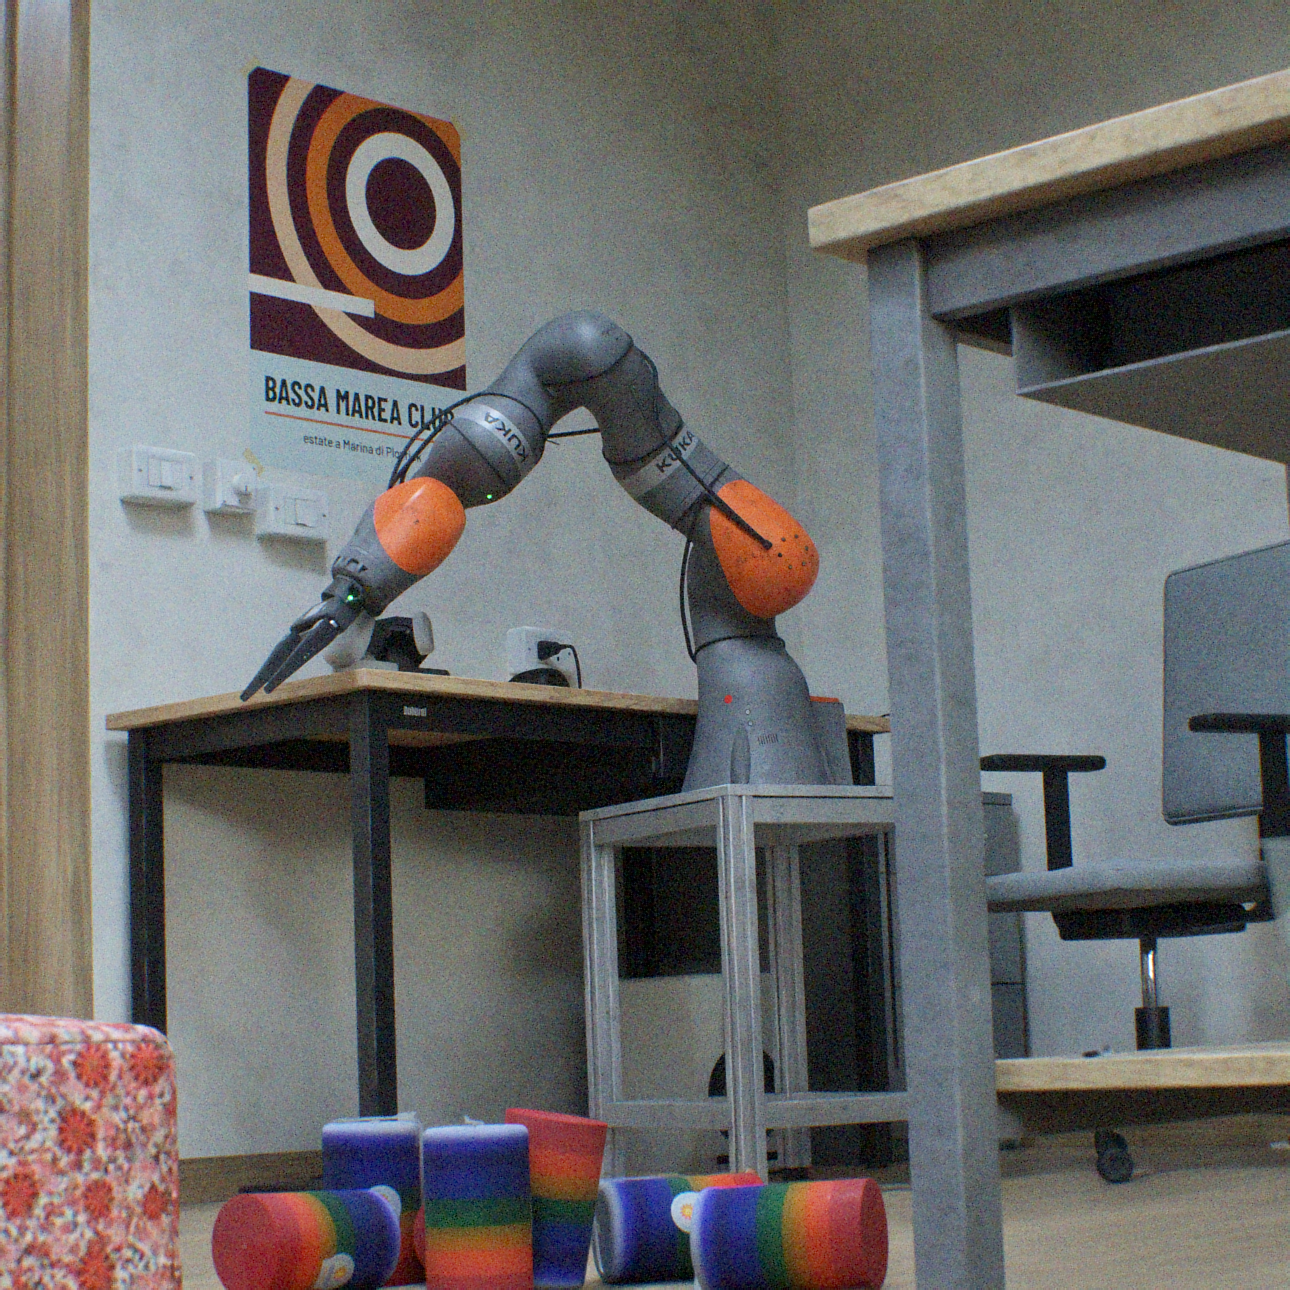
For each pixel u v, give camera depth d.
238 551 4.462
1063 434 5.119
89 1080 1.924
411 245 4.837
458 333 4.898
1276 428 1.757
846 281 5.515
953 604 1.644
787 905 4.354
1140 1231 3.002
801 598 4.114
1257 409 1.699
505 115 5.059
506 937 4.805
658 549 5.227
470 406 3.960
